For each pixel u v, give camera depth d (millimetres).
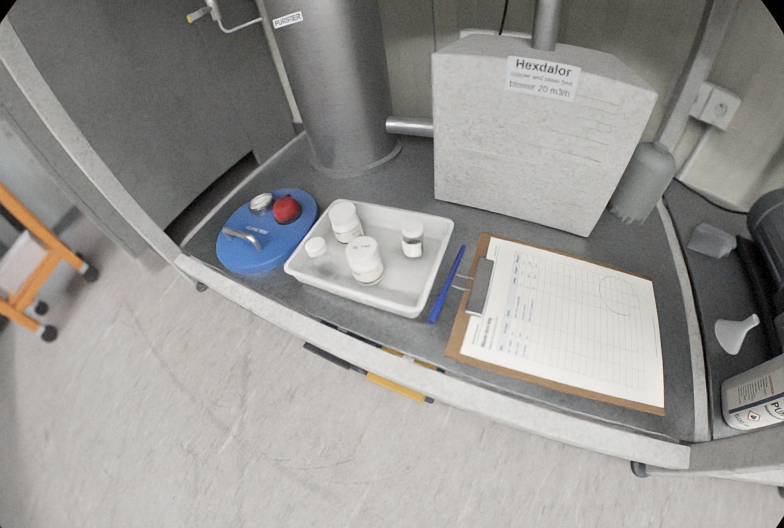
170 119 573
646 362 264
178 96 564
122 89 419
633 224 402
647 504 241
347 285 407
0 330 696
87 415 430
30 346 600
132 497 323
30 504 251
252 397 451
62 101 301
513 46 314
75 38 260
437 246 430
